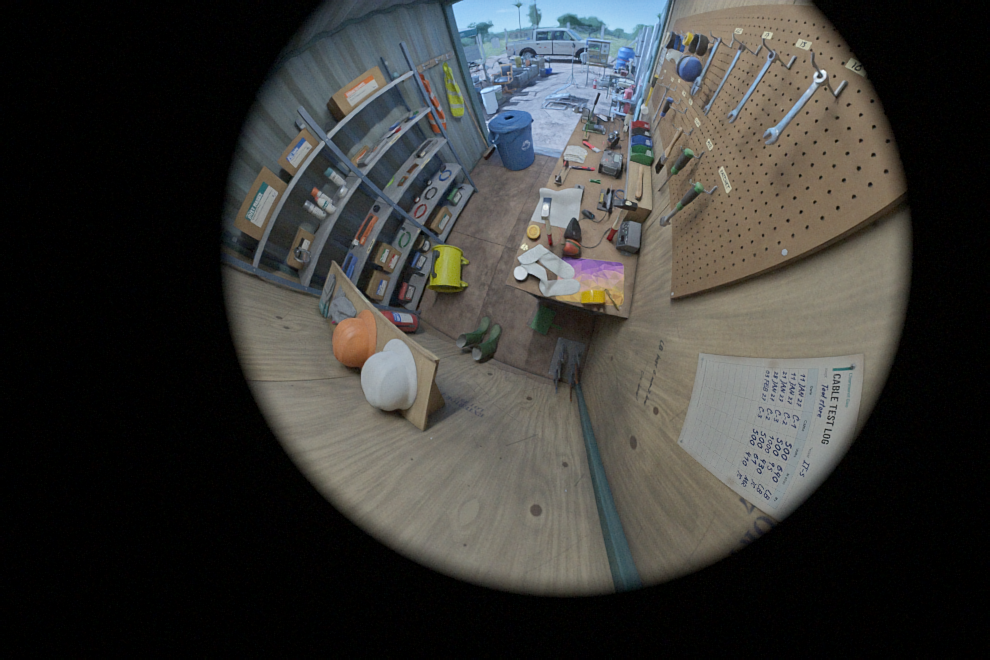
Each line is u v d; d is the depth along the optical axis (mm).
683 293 378
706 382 209
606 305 782
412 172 1135
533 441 473
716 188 312
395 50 491
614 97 2720
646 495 128
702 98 349
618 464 283
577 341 1493
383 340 402
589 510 156
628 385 505
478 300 1618
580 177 1098
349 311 405
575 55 5436
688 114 455
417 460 166
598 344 1158
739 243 226
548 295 786
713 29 181
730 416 122
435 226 1648
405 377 337
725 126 264
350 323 326
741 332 185
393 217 1286
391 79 637
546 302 1636
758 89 134
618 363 680
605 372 794
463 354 1174
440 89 1222
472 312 1565
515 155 2061
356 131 616
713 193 323
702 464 101
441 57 936
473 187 2058
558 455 412
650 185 877
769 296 151
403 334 428
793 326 96
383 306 1015
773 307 139
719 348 220
